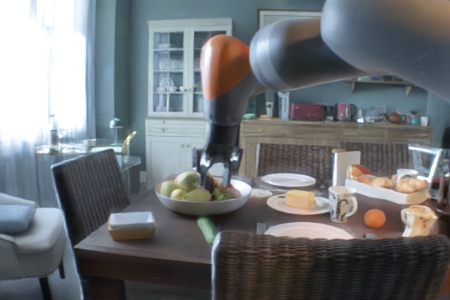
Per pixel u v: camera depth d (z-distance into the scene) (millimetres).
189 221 1026
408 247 500
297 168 1671
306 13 4027
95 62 3992
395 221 999
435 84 371
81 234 1105
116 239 858
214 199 1047
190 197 1020
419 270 502
